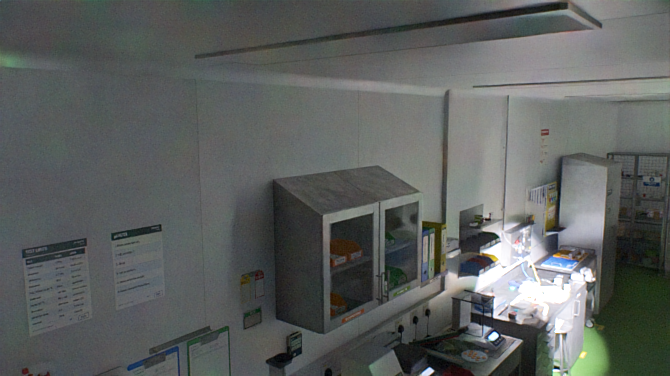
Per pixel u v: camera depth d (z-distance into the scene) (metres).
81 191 1.782
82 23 1.170
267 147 2.460
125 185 1.907
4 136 1.584
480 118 4.393
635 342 5.646
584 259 5.782
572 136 6.768
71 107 1.734
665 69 2.420
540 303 4.340
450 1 0.982
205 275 2.229
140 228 1.966
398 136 3.379
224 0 0.958
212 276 2.260
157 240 2.028
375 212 2.655
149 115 1.962
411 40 1.384
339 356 2.973
